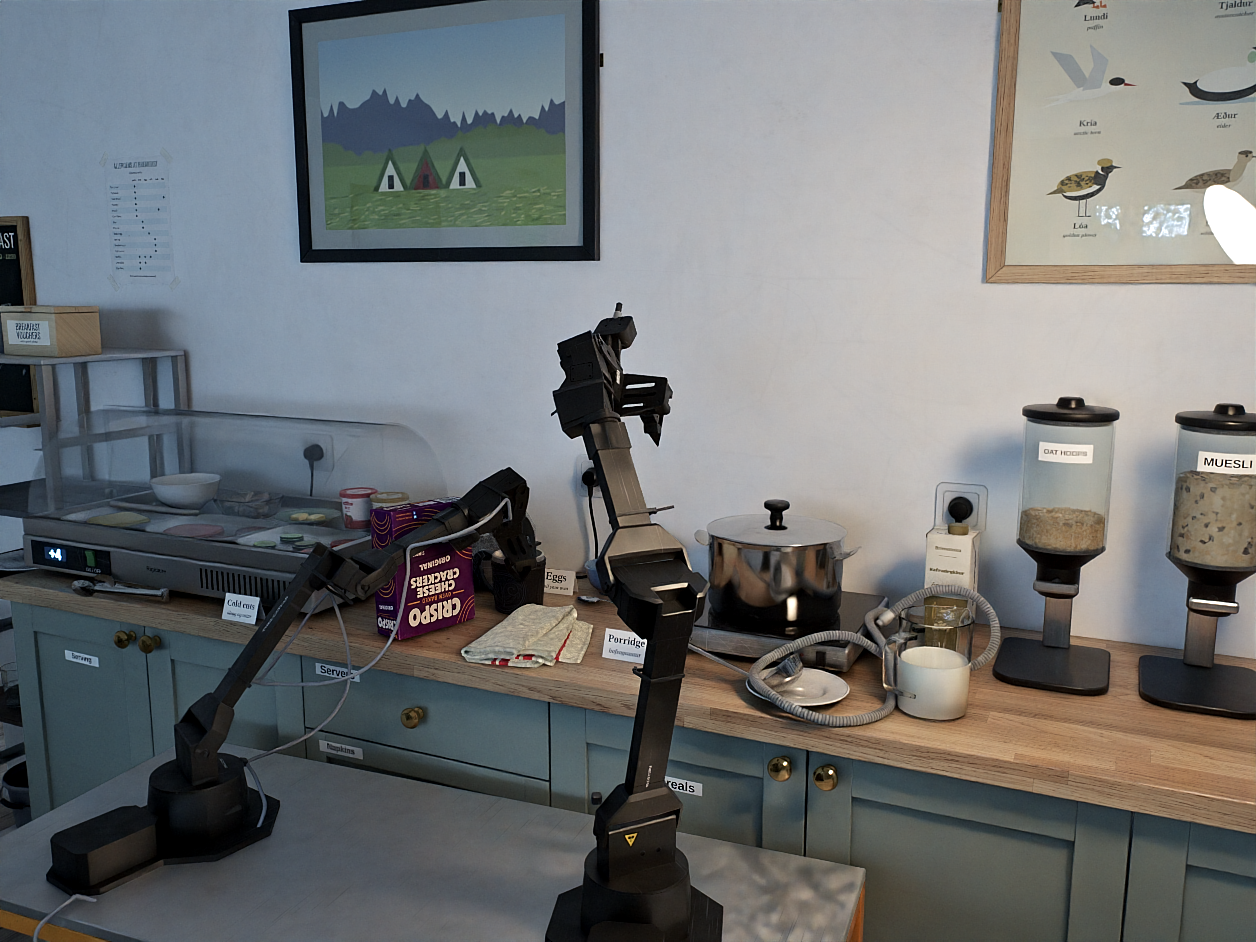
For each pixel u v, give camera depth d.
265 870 1.396
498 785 1.681
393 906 1.316
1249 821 1.214
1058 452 1.498
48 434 2.216
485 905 1.319
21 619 2.114
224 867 1.403
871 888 1.451
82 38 2.526
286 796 1.597
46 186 2.652
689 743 1.526
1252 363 1.622
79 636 2.048
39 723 2.140
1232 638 1.691
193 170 2.445
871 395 1.872
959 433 1.819
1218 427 1.409
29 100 2.632
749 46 1.869
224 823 1.468
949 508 1.813
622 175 2.005
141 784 1.634
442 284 2.209
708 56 1.902
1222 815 1.225
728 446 1.999
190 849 1.430
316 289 2.349
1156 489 1.704
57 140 2.612
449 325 2.218
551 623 1.727
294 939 1.249
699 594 1.130
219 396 2.517
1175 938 1.287
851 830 1.450
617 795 1.219
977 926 1.396
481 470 2.239
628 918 1.205
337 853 1.438
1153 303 1.666
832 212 1.852
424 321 2.242
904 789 1.401
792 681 1.493
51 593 2.033
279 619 1.516
